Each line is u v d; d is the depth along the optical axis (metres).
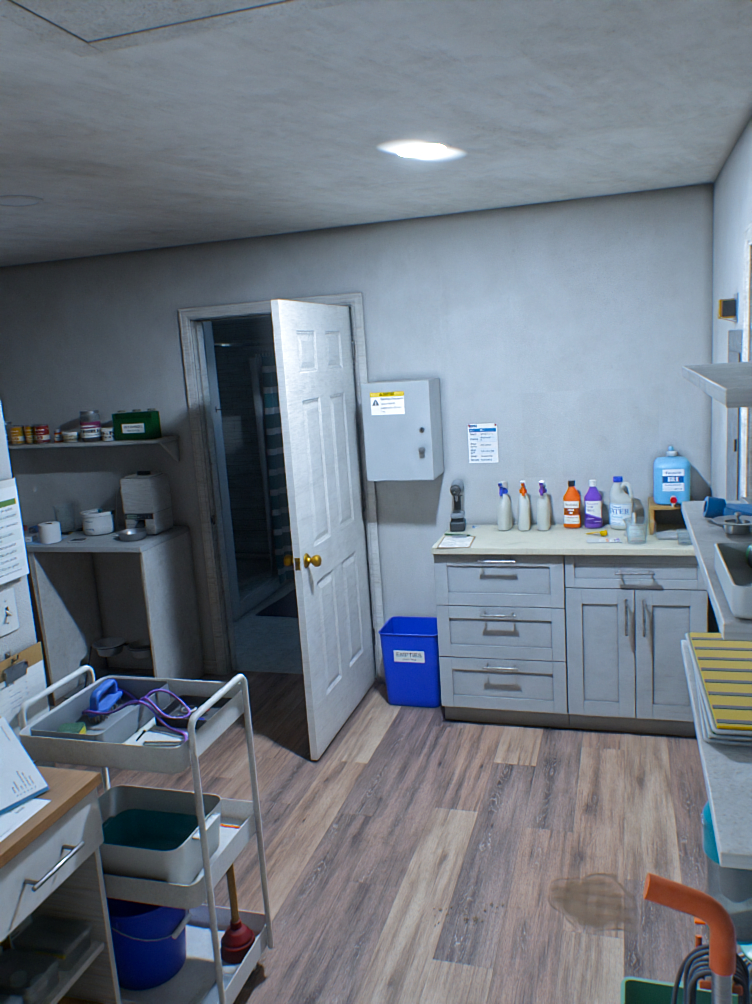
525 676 3.846
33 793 1.899
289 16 1.555
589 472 4.030
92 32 1.541
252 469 7.335
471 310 4.042
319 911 2.729
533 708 3.858
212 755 3.868
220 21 1.527
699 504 1.375
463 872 2.880
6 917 1.718
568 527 4.014
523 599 3.768
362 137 2.463
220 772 3.702
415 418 3.968
